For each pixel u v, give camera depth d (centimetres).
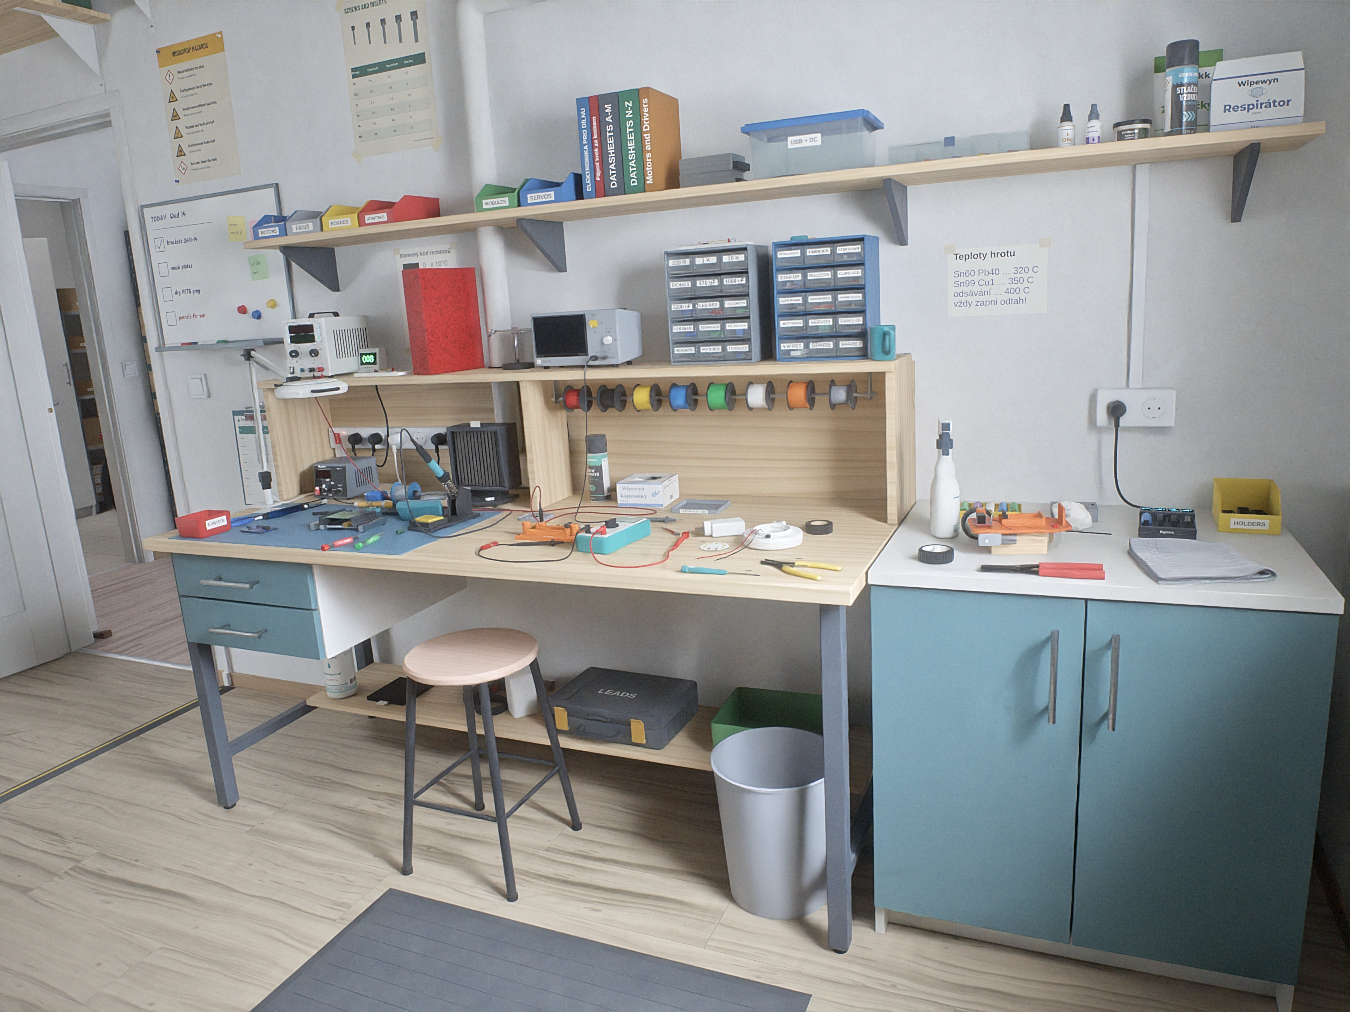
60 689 337.9
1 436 347.0
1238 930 153.7
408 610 242.0
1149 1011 158.6
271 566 213.7
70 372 645.3
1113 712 150.1
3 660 351.0
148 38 282.8
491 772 199.1
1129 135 172.4
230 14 267.9
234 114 275.4
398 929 193.2
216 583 216.3
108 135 490.0
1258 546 164.4
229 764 245.6
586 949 184.1
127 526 514.8
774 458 228.3
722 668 249.6
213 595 224.3
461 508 224.2
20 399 355.8
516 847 221.9
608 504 233.4
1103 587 149.7
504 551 194.5
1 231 347.8
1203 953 156.9
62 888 214.1
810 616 235.9
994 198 197.2
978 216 199.3
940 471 182.6
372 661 296.3
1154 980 165.7
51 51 301.3
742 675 247.6
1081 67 185.1
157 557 525.1
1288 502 187.3
